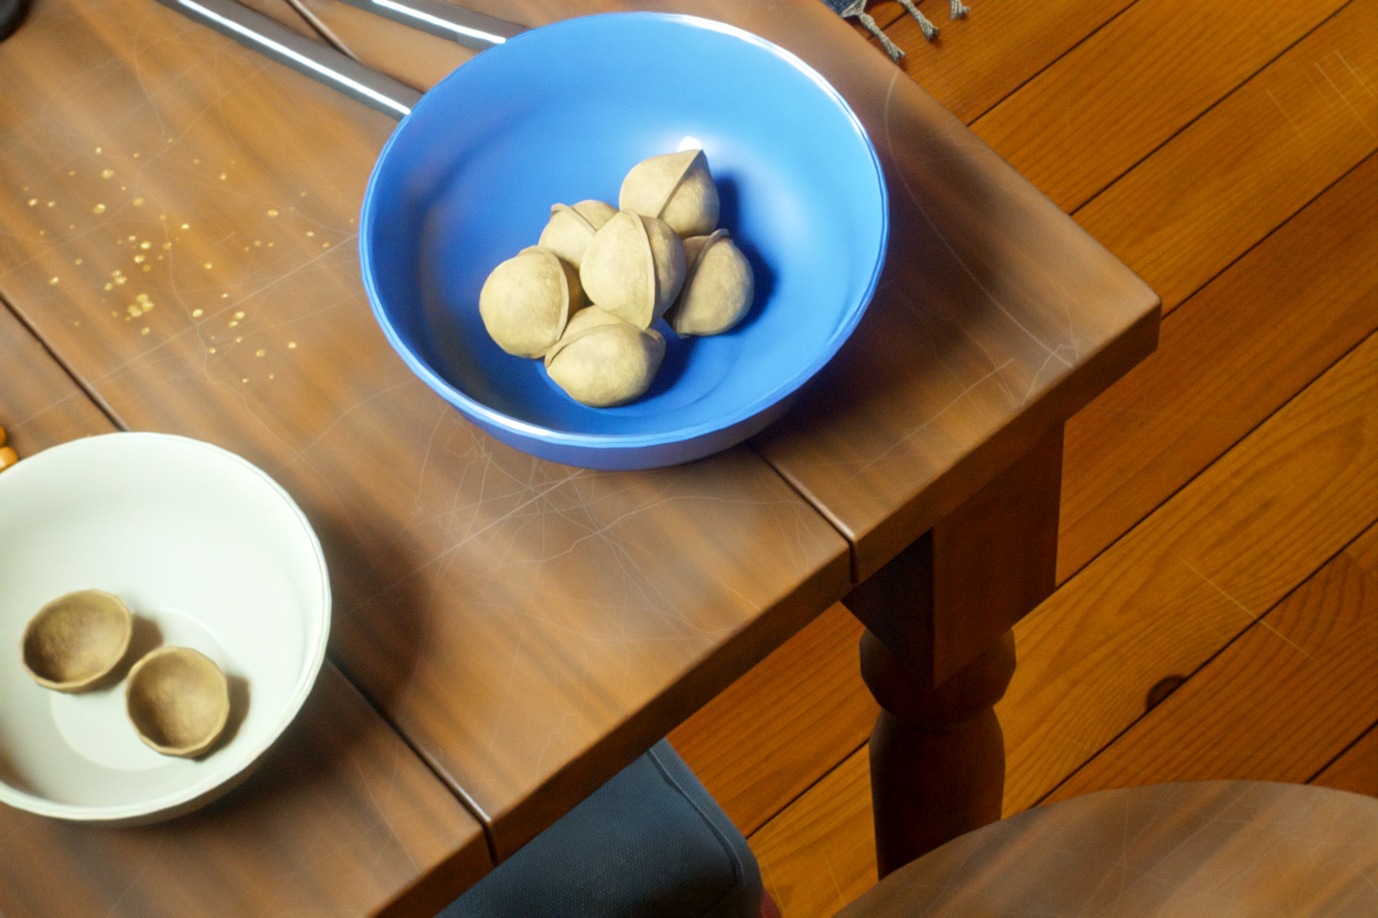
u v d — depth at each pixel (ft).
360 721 3.456
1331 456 6.366
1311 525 6.296
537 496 3.576
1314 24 6.868
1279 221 6.634
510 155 3.679
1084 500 6.348
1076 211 6.679
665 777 5.429
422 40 3.882
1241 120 6.759
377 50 3.879
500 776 3.417
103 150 3.830
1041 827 4.000
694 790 5.442
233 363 3.678
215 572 3.491
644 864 5.295
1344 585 6.230
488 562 3.539
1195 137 6.744
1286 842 3.973
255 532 3.457
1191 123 6.768
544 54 3.635
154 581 3.506
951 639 4.065
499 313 3.549
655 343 3.556
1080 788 6.057
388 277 3.517
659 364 3.564
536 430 3.375
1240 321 6.525
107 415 3.668
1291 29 6.865
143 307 3.721
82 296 3.733
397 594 3.526
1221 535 6.295
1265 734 6.089
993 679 4.285
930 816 4.534
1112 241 6.631
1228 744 6.084
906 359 3.635
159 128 3.841
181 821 3.410
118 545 3.504
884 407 3.607
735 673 3.546
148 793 3.371
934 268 3.691
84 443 3.444
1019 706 6.144
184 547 3.499
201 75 3.875
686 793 5.425
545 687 3.464
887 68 3.827
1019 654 6.196
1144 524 6.316
